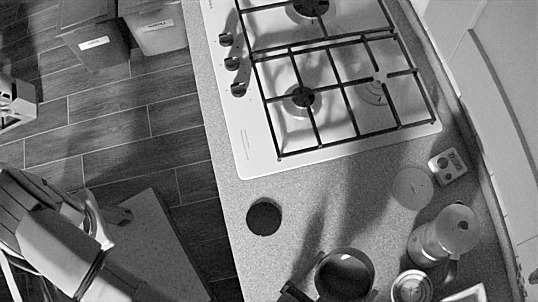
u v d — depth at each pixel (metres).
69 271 0.475
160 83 2.111
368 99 1.045
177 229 1.643
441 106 1.048
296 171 0.983
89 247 0.501
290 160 0.988
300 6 1.130
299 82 1.016
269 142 1.005
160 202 1.683
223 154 0.999
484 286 0.871
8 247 0.479
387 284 0.883
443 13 0.444
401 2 1.160
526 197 0.360
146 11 1.806
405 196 0.956
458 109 1.002
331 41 1.114
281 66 1.084
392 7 1.170
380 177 0.977
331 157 0.991
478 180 0.971
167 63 2.156
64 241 0.490
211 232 1.829
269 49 1.075
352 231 0.930
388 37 1.098
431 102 1.046
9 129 2.014
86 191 1.049
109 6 1.823
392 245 0.916
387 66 1.086
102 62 2.092
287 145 1.002
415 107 1.040
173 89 2.097
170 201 1.881
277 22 1.138
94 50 1.978
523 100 0.349
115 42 1.974
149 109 2.055
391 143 1.004
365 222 0.937
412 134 1.012
